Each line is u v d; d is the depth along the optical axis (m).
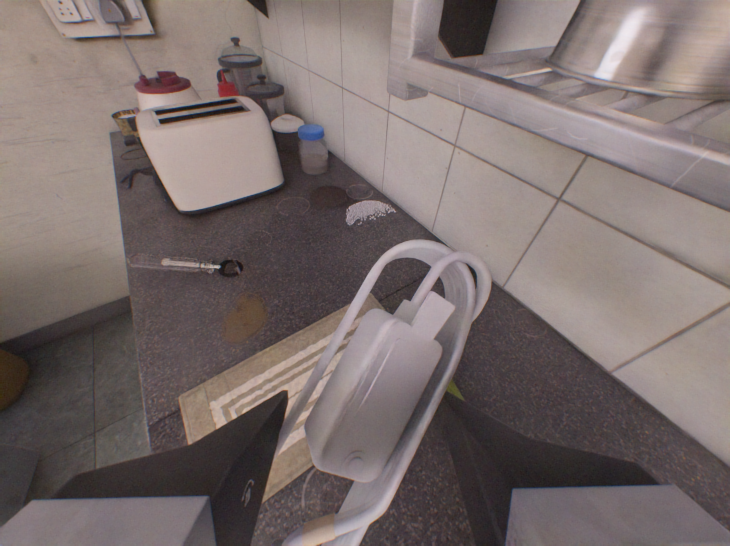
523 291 0.494
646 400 0.393
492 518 0.070
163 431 0.350
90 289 1.238
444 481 0.325
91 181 1.007
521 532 0.057
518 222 0.449
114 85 0.890
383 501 0.101
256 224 0.636
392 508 0.307
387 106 0.597
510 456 0.073
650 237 0.318
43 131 0.866
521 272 0.482
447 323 0.132
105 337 1.307
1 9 0.699
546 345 0.451
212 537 0.060
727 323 0.293
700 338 0.317
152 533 0.052
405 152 0.608
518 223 0.449
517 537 0.059
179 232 0.608
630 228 0.330
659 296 0.333
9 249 0.997
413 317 0.113
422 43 0.133
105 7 0.743
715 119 0.248
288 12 0.782
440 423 0.367
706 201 0.073
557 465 0.069
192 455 0.074
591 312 0.408
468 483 0.086
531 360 0.432
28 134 0.853
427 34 0.132
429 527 0.298
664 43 0.094
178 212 0.656
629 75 0.102
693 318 0.315
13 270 1.042
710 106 0.096
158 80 0.773
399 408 0.102
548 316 0.472
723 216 0.266
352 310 0.115
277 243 0.595
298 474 0.323
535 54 0.163
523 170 0.408
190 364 0.409
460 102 0.121
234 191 0.657
